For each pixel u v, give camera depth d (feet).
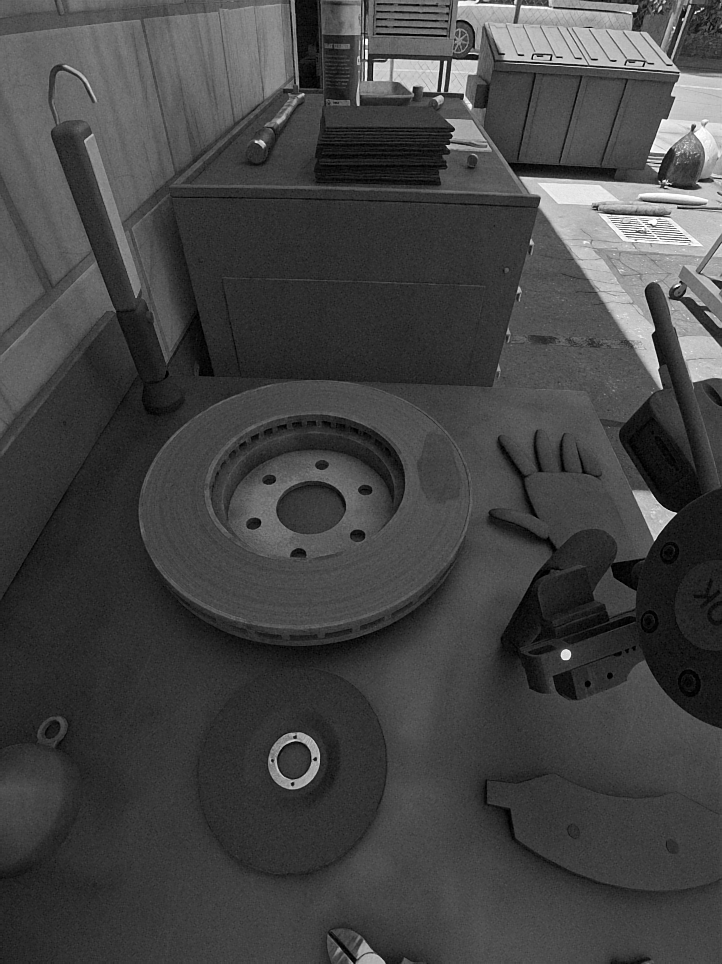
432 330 2.482
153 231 2.204
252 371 2.723
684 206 12.725
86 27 1.581
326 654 1.201
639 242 10.898
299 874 0.897
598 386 6.912
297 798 0.968
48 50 1.404
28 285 1.411
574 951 0.820
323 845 0.903
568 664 0.668
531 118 13.425
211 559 1.197
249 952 0.816
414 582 1.161
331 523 1.486
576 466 1.635
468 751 1.051
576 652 0.671
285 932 0.837
